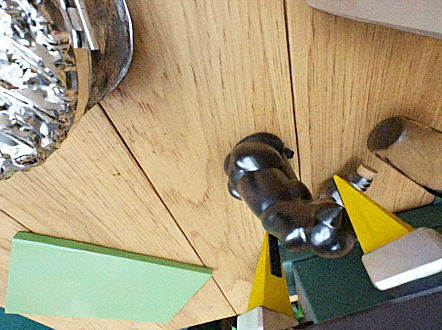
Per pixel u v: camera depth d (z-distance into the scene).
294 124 0.183
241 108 0.169
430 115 0.191
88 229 0.231
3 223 0.214
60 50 0.055
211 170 0.202
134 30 0.133
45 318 0.333
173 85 0.154
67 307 0.301
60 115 0.063
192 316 0.387
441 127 0.199
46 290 0.271
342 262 0.238
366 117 0.185
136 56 0.141
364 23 0.144
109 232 0.237
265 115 0.175
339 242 0.105
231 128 0.179
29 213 0.210
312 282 0.232
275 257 0.133
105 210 0.217
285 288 0.123
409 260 0.060
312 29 0.143
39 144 0.067
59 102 0.061
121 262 0.254
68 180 0.192
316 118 0.181
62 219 0.219
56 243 0.228
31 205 0.204
